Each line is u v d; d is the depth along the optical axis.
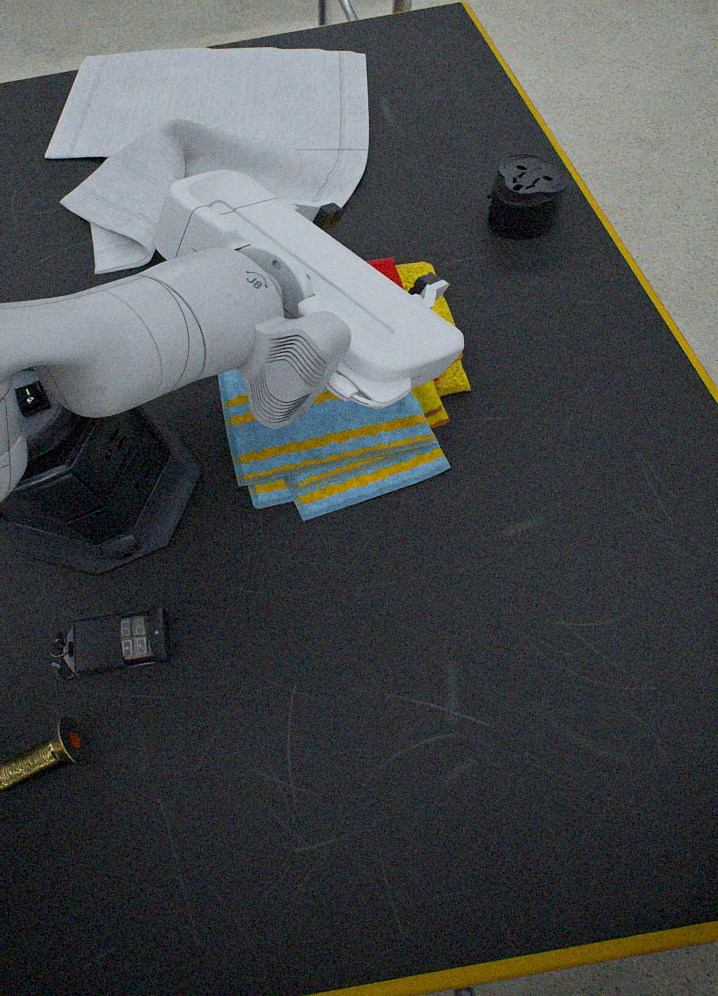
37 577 0.531
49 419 0.431
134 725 0.470
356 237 0.685
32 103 0.849
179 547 0.534
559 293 0.627
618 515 0.516
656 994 0.940
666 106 1.857
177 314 0.378
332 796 0.438
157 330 0.369
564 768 0.435
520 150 0.728
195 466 0.562
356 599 0.501
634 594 0.485
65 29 2.319
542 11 2.131
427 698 0.463
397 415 0.561
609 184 1.728
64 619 0.512
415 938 0.398
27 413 0.432
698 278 1.553
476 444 0.556
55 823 0.444
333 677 0.475
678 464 0.532
